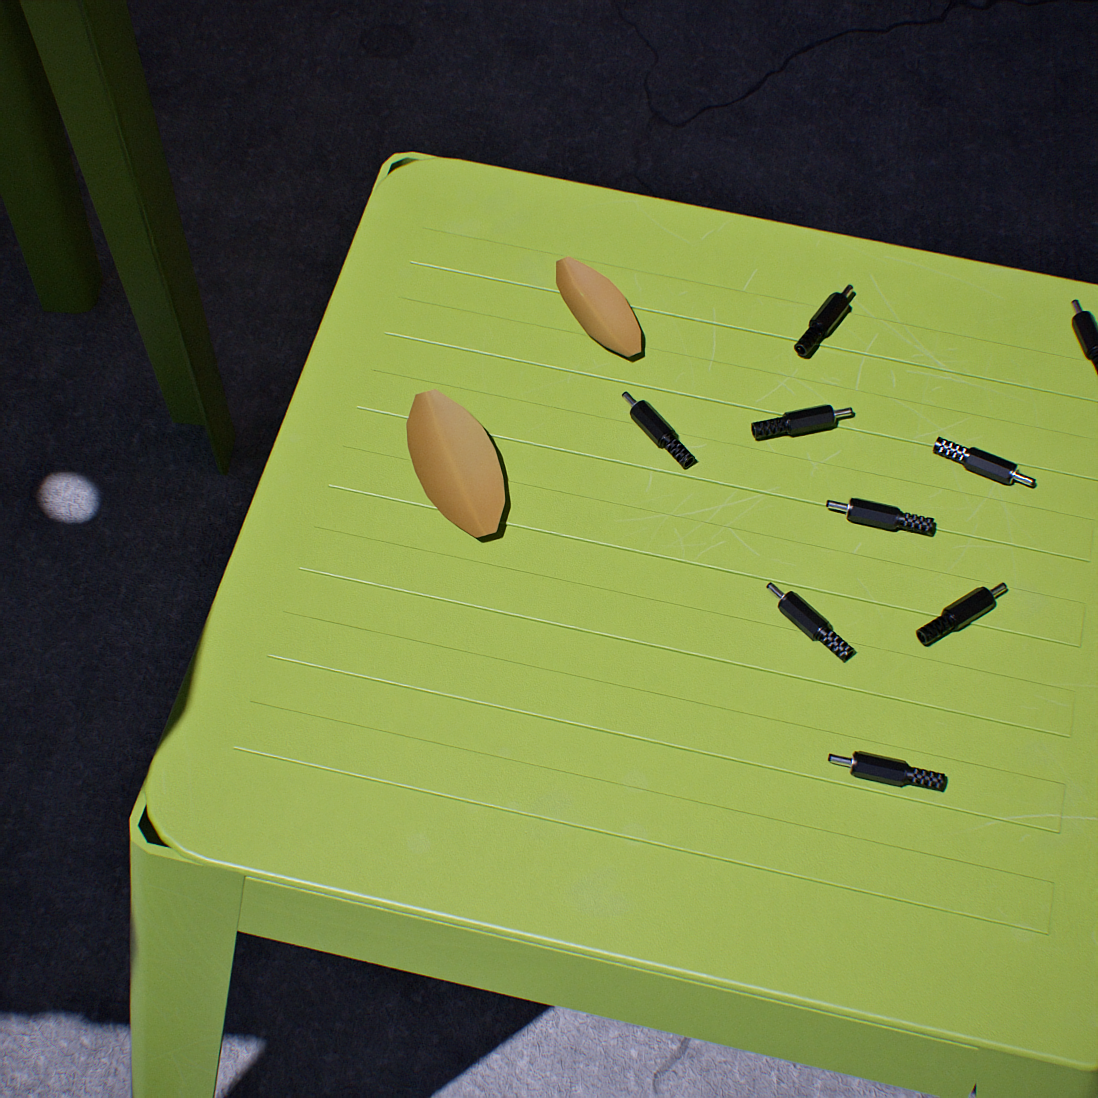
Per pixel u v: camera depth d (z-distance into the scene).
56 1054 1.220
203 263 1.557
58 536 1.419
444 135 1.637
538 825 0.822
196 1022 0.915
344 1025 1.236
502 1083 1.220
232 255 1.562
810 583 0.887
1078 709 0.859
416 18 1.708
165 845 0.897
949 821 0.829
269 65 1.673
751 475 0.917
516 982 0.825
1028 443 0.932
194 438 1.468
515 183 1.010
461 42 1.695
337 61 1.678
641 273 0.979
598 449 0.922
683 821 0.823
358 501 0.904
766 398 0.941
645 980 0.801
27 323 1.520
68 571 1.404
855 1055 0.807
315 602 0.875
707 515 0.906
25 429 1.467
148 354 1.410
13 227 1.467
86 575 1.402
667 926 0.800
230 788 0.826
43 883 1.279
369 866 0.810
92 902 1.273
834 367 0.954
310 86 1.662
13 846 1.292
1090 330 0.958
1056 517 0.910
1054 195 1.624
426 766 0.833
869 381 0.950
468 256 0.982
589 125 1.648
